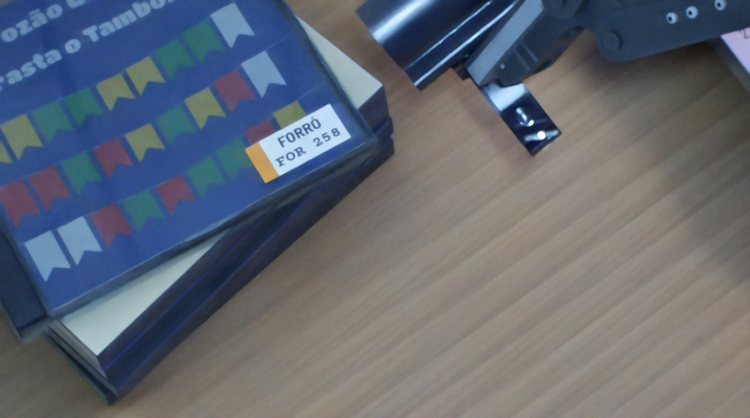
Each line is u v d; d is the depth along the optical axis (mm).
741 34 814
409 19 576
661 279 799
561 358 788
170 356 801
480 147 830
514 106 617
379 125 813
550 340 792
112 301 766
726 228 806
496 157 827
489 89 618
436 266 809
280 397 790
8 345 808
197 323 792
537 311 797
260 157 775
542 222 813
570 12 559
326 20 860
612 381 783
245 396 791
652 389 780
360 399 787
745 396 776
